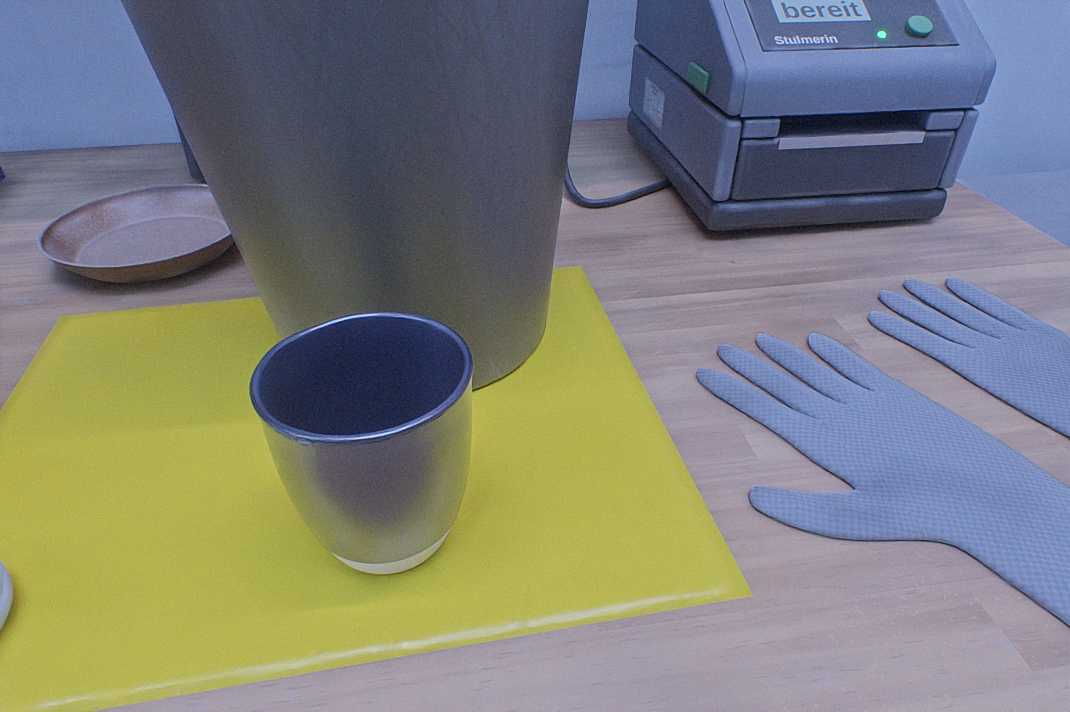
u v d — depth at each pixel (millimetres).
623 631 295
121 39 722
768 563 322
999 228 594
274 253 358
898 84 525
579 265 548
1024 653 286
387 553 294
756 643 290
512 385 428
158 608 306
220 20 280
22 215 630
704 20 545
